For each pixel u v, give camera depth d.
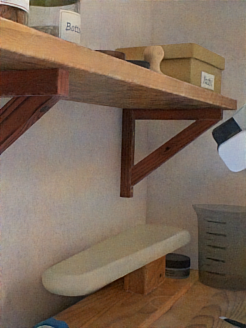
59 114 0.840
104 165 1.000
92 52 0.453
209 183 1.138
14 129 0.452
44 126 0.800
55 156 0.833
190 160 1.159
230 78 1.114
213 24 1.132
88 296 0.887
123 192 1.066
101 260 0.746
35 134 0.778
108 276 0.710
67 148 0.867
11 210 0.729
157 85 0.607
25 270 0.766
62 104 0.847
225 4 1.118
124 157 1.064
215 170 1.131
